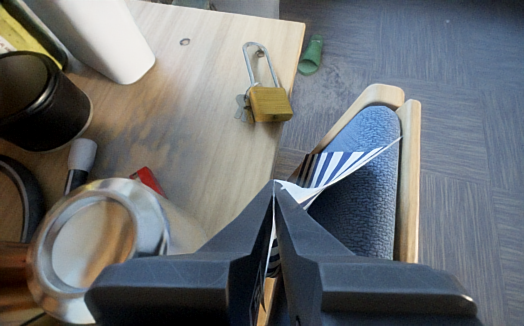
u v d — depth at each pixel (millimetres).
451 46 1309
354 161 180
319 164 268
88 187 123
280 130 264
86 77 298
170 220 126
